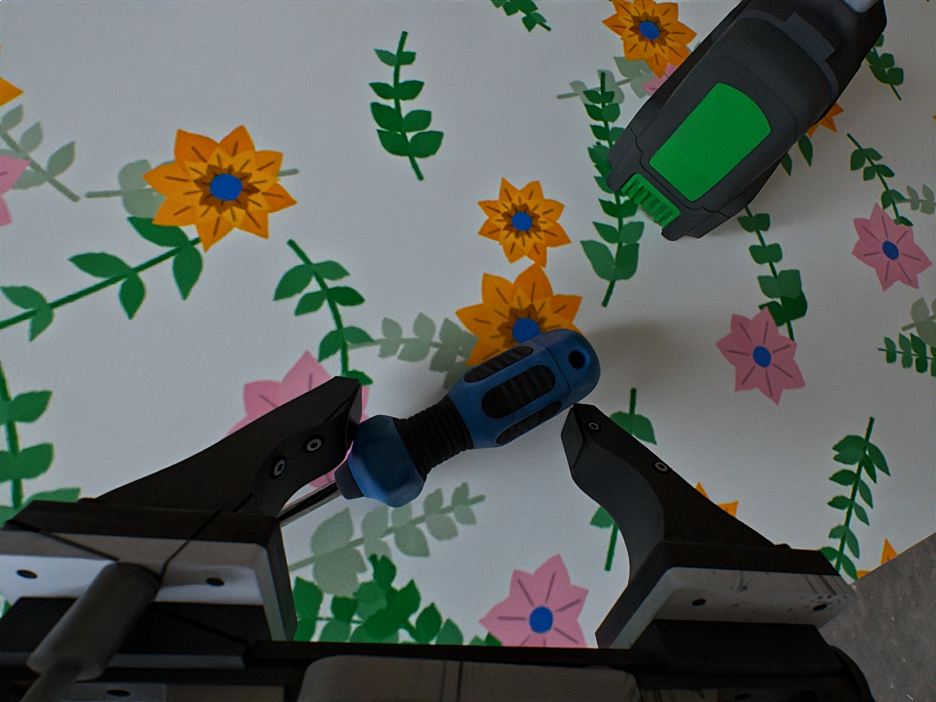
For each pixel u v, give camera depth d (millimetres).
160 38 165
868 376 205
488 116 190
